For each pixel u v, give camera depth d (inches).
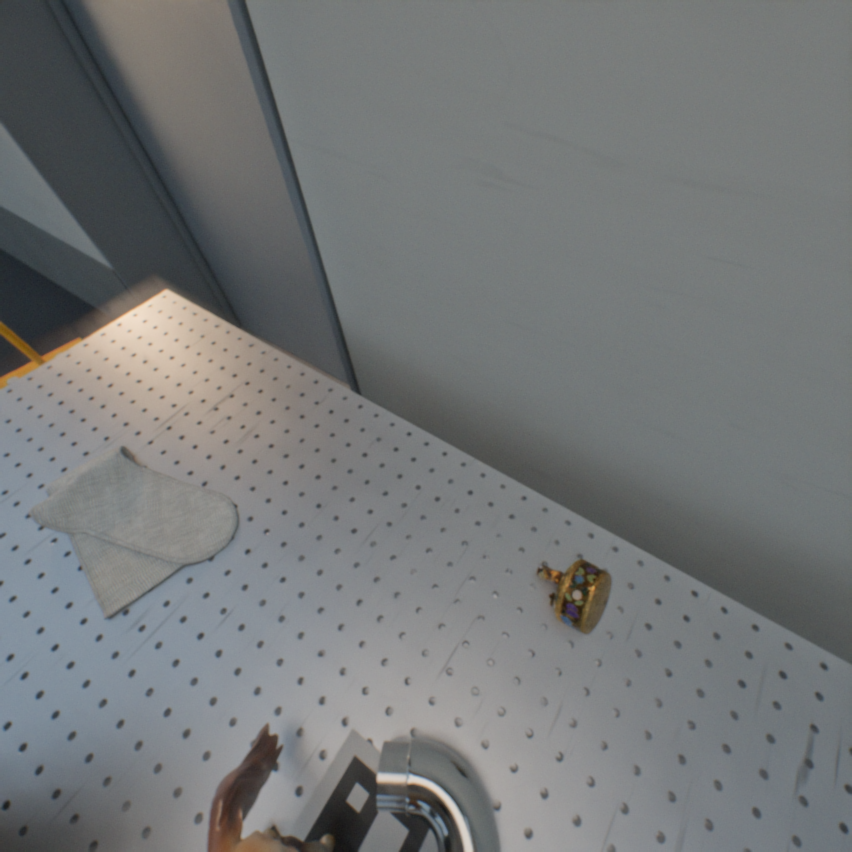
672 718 13.60
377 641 15.11
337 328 30.49
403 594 16.00
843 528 18.11
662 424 19.69
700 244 13.63
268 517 17.95
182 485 18.81
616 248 15.23
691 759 13.03
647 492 23.72
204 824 12.55
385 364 30.43
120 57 39.52
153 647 15.24
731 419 17.43
